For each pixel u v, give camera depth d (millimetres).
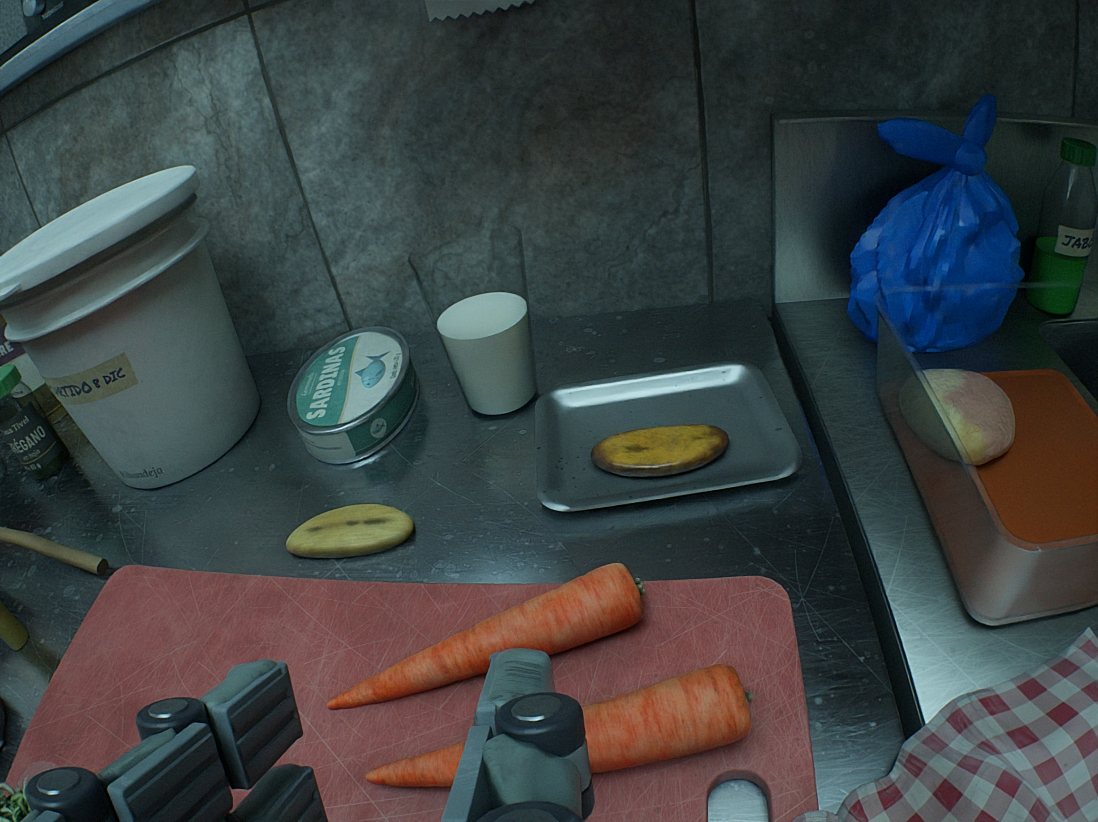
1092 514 298
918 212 413
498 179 518
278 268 577
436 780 236
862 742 243
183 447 459
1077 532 292
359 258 568
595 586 288
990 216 400
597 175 511
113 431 424
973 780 197
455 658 279
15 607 370
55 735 267
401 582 346
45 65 431
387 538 381
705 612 302
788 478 383
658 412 453
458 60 457
